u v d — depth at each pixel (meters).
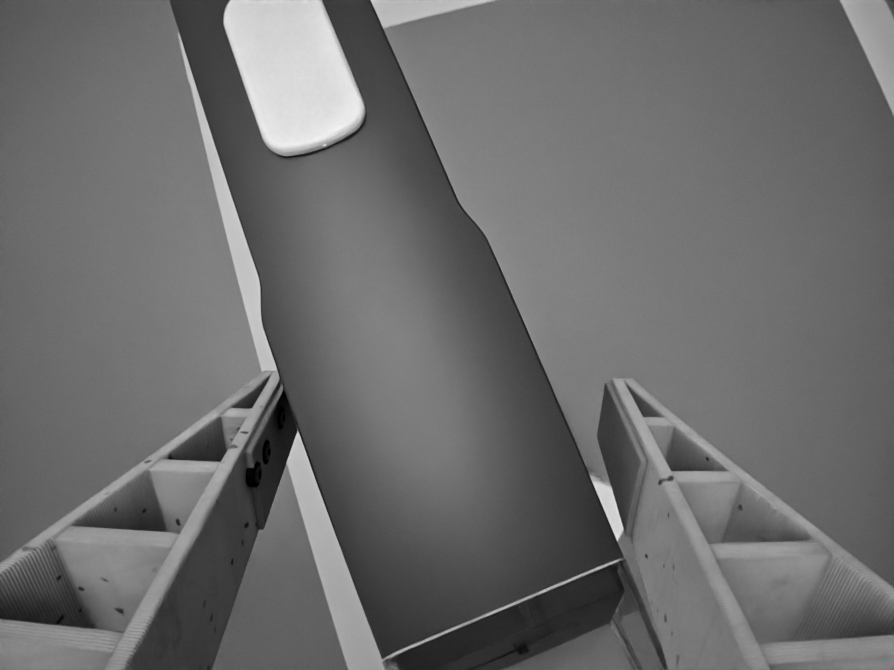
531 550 0.092
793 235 0.372
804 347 0.362
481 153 0.372
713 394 0.356
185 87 0.373
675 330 0.361
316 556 0.336
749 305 0.364
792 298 0.366
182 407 0.346
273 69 0.106
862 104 0.387
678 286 0.365
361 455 0.095
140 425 0.343
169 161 0.366
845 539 0.346
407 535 0.092
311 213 0.103
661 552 0.081
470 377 0.097
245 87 0.106
